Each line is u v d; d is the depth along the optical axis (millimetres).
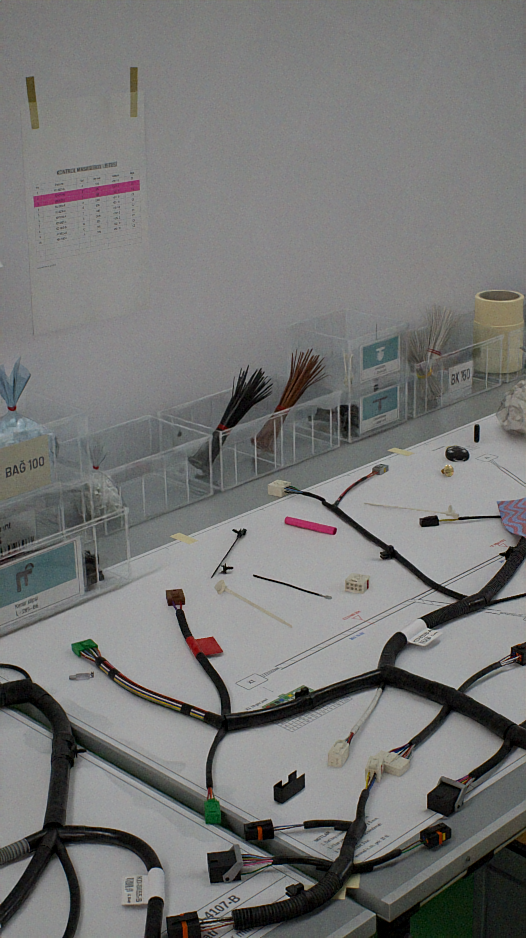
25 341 2304
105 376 2435
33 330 2309
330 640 1950
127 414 2489
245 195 2561
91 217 2337
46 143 2244
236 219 2560
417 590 2083
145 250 2431
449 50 2850
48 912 1440
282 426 2733
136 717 1778
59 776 1623
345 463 2551
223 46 2447
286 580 2122
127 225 2392
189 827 1567
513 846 1689
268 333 2682
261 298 2648
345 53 2652
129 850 1531
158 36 2347
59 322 2341
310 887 1468
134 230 2405
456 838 1540
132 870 1500
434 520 2288
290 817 1580
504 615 2006
